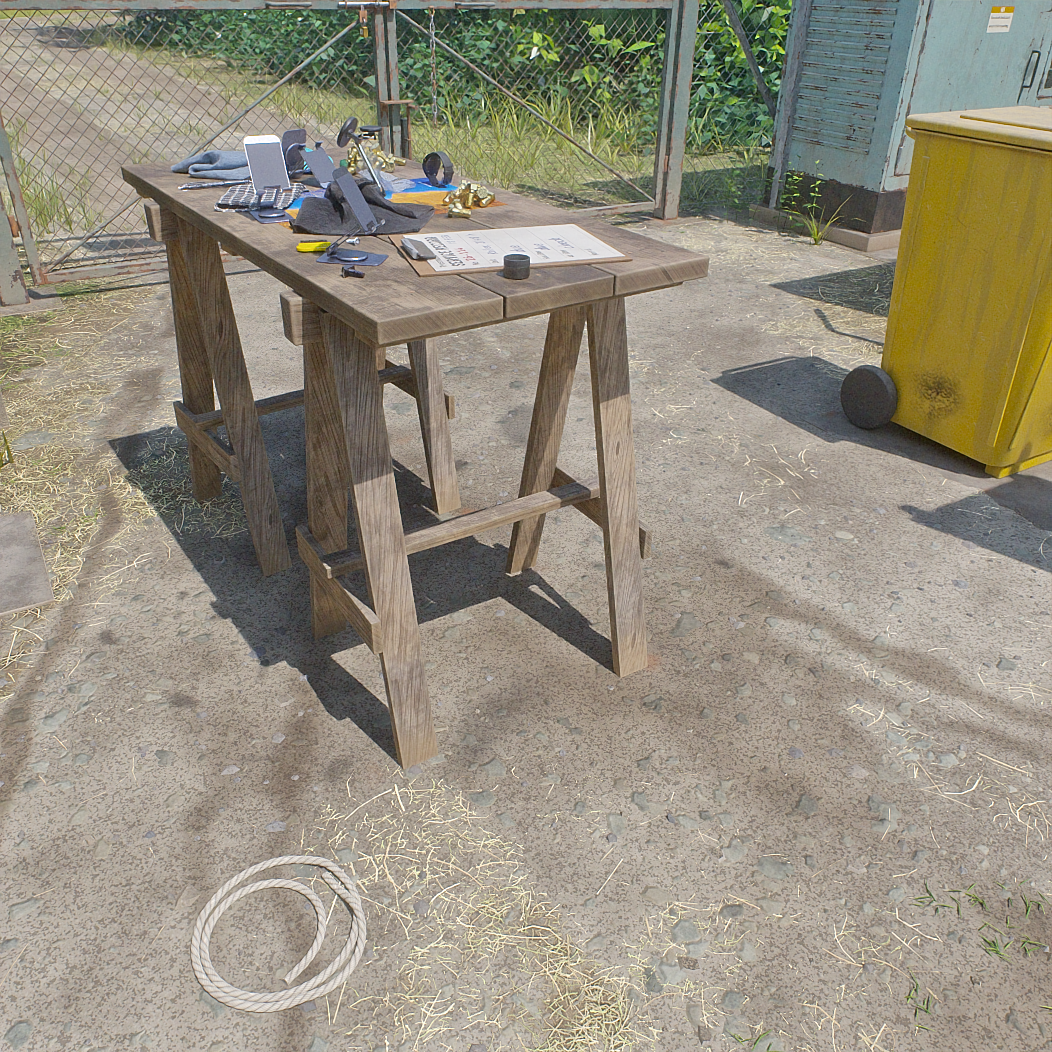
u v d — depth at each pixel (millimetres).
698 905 1369
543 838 1469
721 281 4130
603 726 1689
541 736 1664
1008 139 2176
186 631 1906
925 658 1874
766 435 2764
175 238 1841
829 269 4330
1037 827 1506
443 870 1414
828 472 2566
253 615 1957
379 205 1556
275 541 2078
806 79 4697
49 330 3431
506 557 2167
